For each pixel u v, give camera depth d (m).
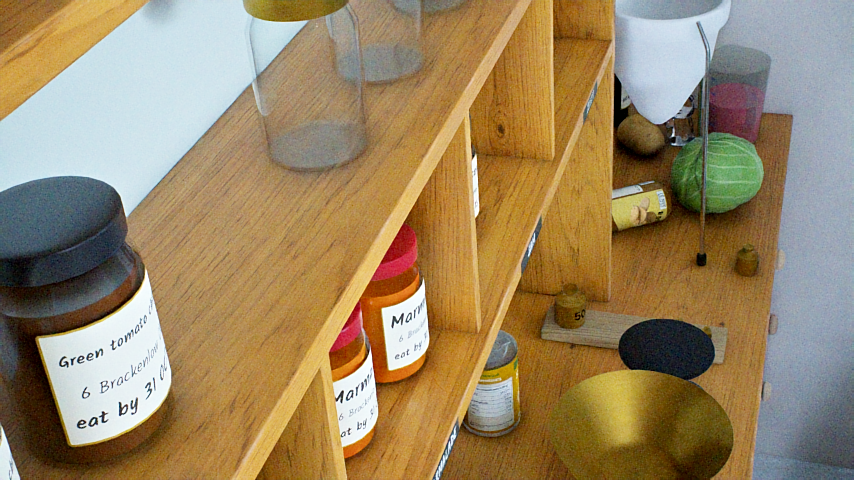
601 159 1.554
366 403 0.866
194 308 0.649
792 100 2.083
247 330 0.629
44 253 0.488
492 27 0.931
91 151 0.692
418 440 0.896
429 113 0.819
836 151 2.111
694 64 1.637
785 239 2.236
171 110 0.775
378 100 0.841
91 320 0.511
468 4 0.973
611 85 1.493
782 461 2.507
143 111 0.742
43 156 0.649
